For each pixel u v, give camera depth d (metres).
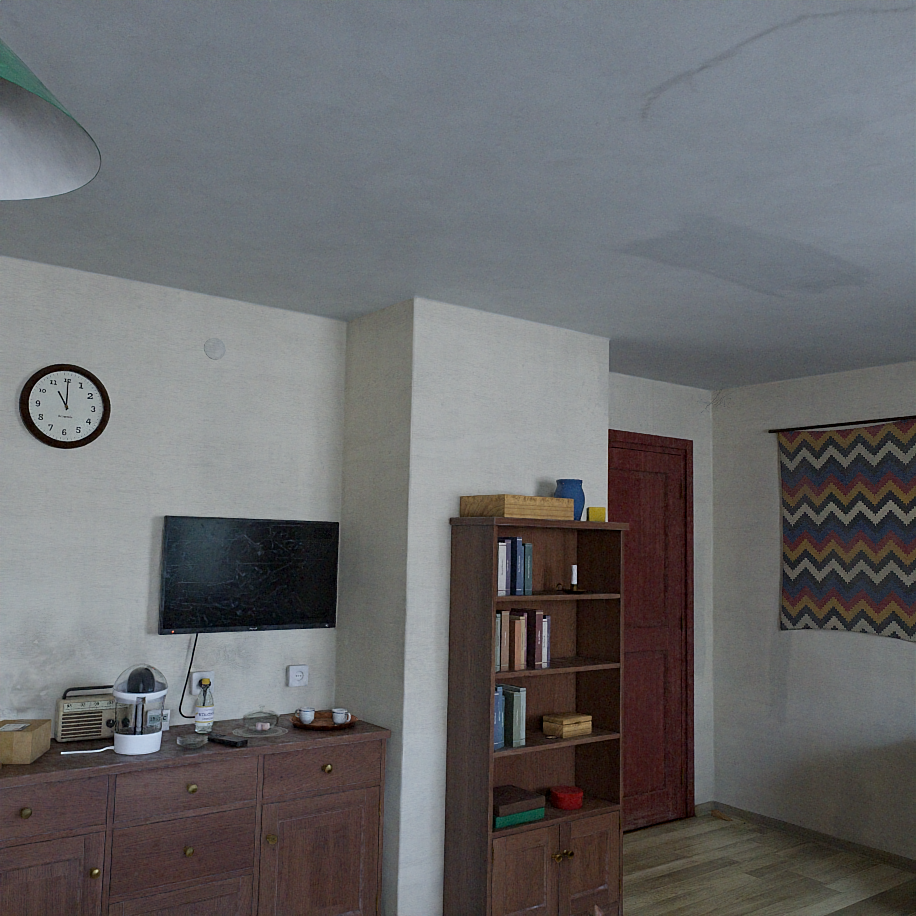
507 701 3.352
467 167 2.266
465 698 3.333
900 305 3.429
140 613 3.278
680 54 1.726
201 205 2.566
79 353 3.209
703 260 2.949
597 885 3.480
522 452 3.735
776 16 1.597
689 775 5.005
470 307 3.602
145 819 2.791
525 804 3.320
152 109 1.997
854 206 2.469
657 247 2.834
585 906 3.426
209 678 3.383
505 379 3.706
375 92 1.899
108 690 3.194
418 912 3.289
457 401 3.548
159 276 3.279
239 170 2.317
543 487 3.794
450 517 3.491
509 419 3.704
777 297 3.364
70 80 1.879
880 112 1.937
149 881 2.785
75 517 3.164
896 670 4.351
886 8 1.567
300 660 3.648
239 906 2.952
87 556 3.180
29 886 2.586
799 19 1.605
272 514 3.616
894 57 1.722
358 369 3.768
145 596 3.293
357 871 3.228
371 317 3.713
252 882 2.990
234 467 3.532
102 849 2.709
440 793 3.378
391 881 3.283
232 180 2.383
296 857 3.086
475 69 1.798
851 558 4.561
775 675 4.876
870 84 1.822
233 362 3.559
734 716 5.066
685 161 2.203
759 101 1.900
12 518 3.043
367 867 3.246
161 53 1.764
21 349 3.095
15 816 2.574
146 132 2.113
